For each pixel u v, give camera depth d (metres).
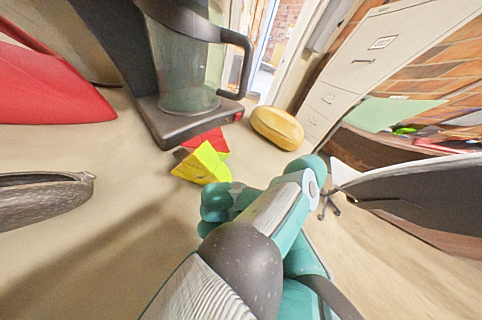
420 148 0.935
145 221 0.118
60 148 0.151
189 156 0.099
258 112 0.236
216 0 0.352
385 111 0.991
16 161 0.136
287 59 0.947
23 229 0.105
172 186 0.155
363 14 1.215
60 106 0.165
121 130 0.193
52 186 0.096
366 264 0.954
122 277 0.091
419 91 1.205
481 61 1.106
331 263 0.883
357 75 0.966
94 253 0.097
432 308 0.924
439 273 1.086
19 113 0.158
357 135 1.409
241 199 0.072
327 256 0.907
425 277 1.033
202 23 0.116
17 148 0.144
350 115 1.104
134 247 0.101
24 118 0.161
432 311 0.914
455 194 0.578
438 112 1.216
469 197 0.573
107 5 0.150
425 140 1.018
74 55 0.262
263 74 5.235
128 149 0.171
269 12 1.611
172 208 0.137
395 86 1.236
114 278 0.091
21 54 0.145
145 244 0.104
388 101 0.964
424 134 1.138
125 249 0.100
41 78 0.152
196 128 0.195
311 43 0.868
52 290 0.089
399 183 0.615
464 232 0.676
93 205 0.116
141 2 0.114
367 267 0.943
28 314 0.086
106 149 0.161
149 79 0.203
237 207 0.078
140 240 0.105
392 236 1.190
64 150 0.150
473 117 1.163
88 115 0.180
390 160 1.352
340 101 1.090
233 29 0.418
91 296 0.088
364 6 1.208
